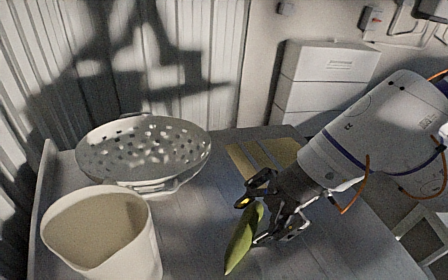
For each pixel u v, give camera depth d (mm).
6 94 574
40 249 424
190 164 574
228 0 1290
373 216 565
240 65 1672
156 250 362
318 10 1413
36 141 732
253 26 1430
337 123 345
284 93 1789
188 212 538
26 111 650
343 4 1402
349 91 1830
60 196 544
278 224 466
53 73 1012
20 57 651
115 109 1719
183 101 1797
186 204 551
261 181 494
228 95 1876
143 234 292
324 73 1646
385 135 311
